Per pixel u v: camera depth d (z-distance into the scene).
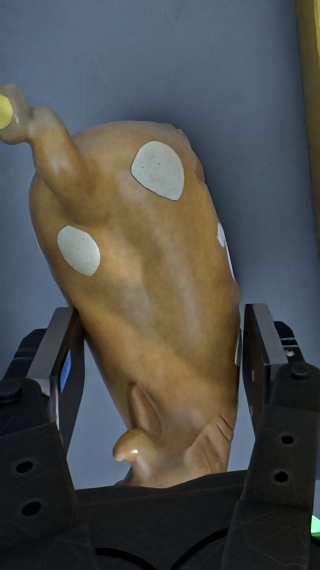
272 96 0.192
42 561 0.064
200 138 0.190
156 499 0.087
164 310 0.142
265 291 0.206
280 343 0.140
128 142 0.130
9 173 0.181
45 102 0.178
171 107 0.186
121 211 0.129
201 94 0.187
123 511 0.084
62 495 0.077
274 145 0.195
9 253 0.186
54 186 0.112
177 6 0.180
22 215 0.184
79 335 0.144
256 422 0.140
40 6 0.172
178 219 0.141
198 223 0.148
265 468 0.087
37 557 0.065
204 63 0.185
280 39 0.188
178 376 0.144
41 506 0.075
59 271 0.138
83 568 0.064
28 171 0.182
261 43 0.187
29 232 0.186
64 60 0.177
